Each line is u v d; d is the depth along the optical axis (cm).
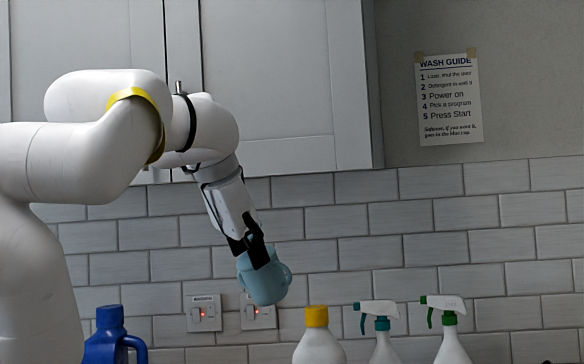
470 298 172.8
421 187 175.9
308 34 149.2
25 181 75.6
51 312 77.2
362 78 146.6
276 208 179.0
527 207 173.2
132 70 86.6
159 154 85.6
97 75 86.4
